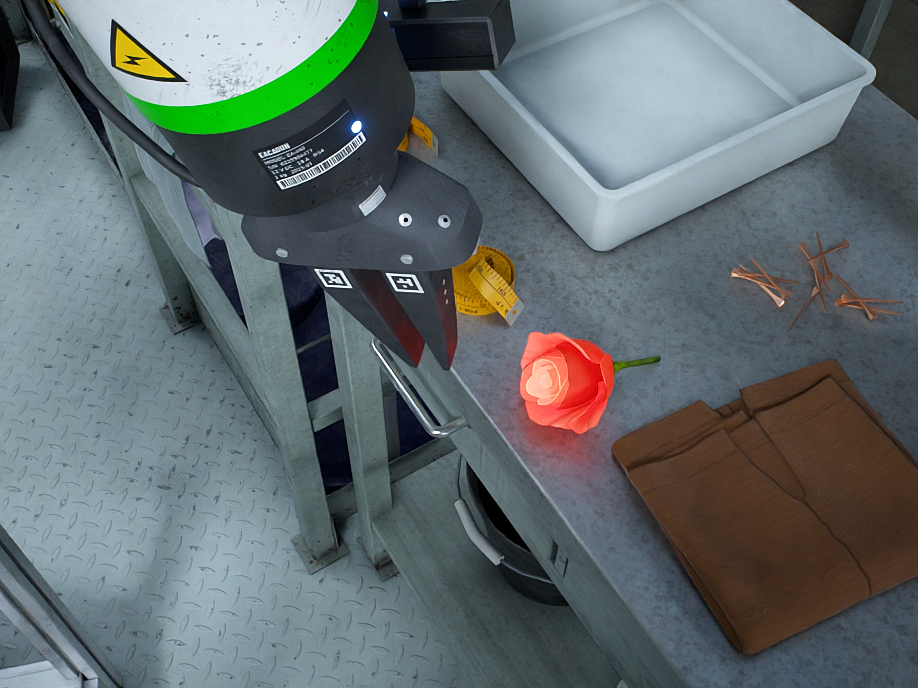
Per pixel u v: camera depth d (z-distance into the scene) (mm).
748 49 922
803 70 876
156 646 1496
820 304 768
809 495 648
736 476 659
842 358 738
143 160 1304
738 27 922
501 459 714
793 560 624
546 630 1345
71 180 2061
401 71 400
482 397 713
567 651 1328
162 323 1849
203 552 1585
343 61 357
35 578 1135
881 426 695
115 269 1923
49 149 2113
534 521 803
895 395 720
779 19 876
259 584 1555
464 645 1331
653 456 678
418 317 519
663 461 666
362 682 1469
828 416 691
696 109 891
